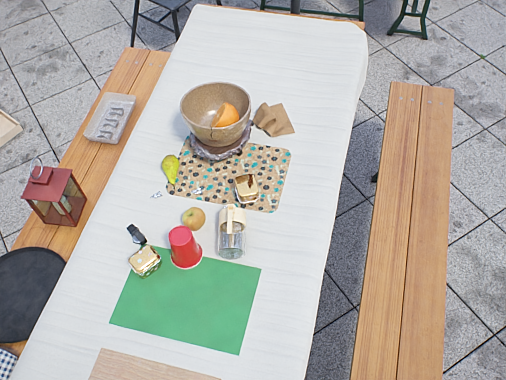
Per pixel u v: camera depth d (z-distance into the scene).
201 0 3.391
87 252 1.460
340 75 1.822
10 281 1.752
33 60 3.137
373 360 1.535
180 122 1.741
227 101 1.629
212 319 1.330
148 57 2.384
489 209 2.350
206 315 1.337
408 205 1.840
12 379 1.270
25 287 1.736
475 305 2.093
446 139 2.004
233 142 1.576
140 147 1.676
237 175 1.593
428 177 1.905
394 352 1.545
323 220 1.478
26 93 2.972
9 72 3.086
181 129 1.723
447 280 2.163
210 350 1.288
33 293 1.721
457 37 3.036
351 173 2.512
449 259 2.217
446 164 1.935
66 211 1.777
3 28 3.340
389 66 2.929
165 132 1.717
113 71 2.343
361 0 2.930
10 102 2.937
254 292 1.366
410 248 1.741
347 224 2.347
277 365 1.251
